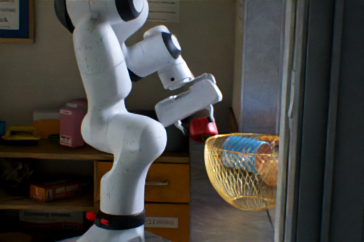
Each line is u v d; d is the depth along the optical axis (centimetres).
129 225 188.1
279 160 161.2
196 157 245.1
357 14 135.1
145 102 353.4
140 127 180.1
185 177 313.3
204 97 222.9
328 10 135.1
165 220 316.6
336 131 139.0
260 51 277.3
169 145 320.4
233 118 323.7
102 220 187.5
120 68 178.6
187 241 318.2
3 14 345.5
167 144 320.3
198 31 347.2
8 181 345.2
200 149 256.7
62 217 354.3
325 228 141.0
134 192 187.6
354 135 139.0
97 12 178.1
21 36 347.4
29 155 313.0
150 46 214.6
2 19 345.9
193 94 224.0
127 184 186.2
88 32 173.6
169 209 315.9
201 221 180.8
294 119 142.2
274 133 282.6
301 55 137.0
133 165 183.4
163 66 218.1
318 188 140.9
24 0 344.5
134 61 215.1
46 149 319.1
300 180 140.7
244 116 281.6
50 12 346.5
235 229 175.7
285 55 156.2
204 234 171.7
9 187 344.2
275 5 274.2
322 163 140.1
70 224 354.9
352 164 140.0
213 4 344.9
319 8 135.0
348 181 140.6
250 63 278.1
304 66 137.3
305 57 137.0
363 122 138.6
